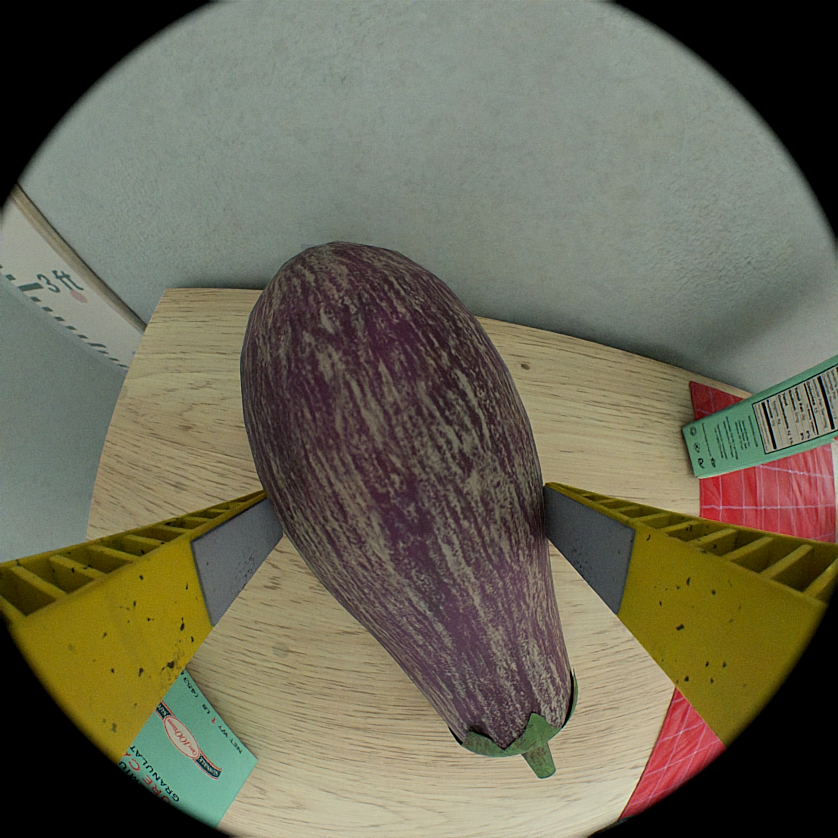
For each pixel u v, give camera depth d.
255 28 0.055
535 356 0.194
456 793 0.108
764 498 0.172
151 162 0.109
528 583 0.093
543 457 0.175
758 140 0.051
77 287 0.197
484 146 0.107
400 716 0.127
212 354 0.183
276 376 0.081
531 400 0.185
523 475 0.091
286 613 0.142
